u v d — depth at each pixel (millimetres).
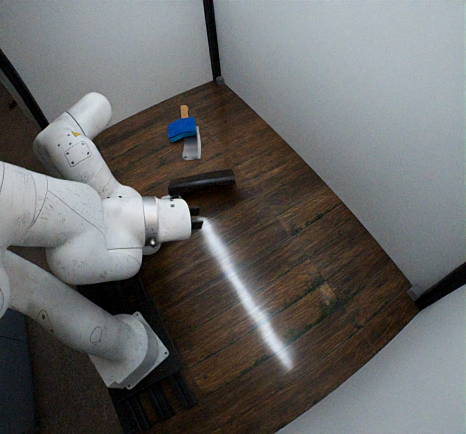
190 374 585
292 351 596
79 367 1371
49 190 259
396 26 391
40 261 1763
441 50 348
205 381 574
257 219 791
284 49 703
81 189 317
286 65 734
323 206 797
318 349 592
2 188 201
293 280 688
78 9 709
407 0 356
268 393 551
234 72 1038
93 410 1244
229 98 1104
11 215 211
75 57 807
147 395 560
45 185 256
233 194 843
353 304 639
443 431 159
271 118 959
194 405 546
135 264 403
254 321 642
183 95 1144
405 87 437
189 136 986
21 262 365
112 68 913
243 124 1009
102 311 410
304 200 813
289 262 715
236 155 927
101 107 495
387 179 591
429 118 420
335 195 814
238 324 641
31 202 232
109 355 437
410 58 398
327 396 524
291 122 858
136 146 995
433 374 237
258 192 840
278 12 639
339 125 663
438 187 464
